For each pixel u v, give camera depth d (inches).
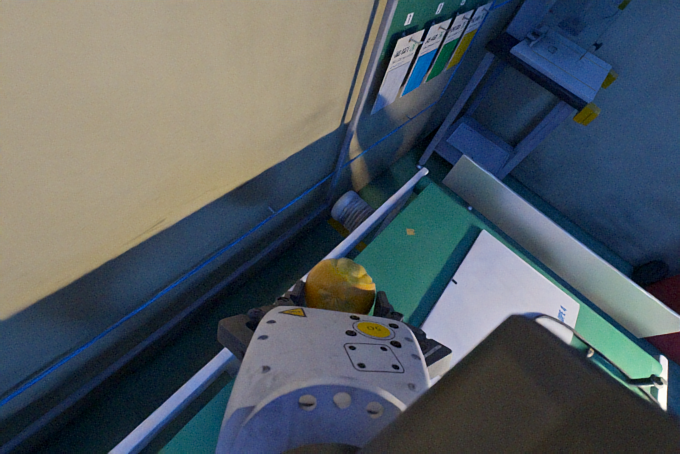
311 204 52.70
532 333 2.06
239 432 4.14
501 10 61.34
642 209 75.06
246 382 4.80
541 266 74.66
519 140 84.43
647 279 75.96
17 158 15.07
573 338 27.71
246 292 52.96
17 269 19.07
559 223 85.34
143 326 36.21
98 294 26.23
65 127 15.66
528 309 27.63
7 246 17.64
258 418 4.11
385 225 42.36
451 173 33.93
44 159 15.95
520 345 2.06
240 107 24.00
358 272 10.23
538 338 1.99
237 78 21.82
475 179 32.38
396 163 80.70
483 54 75.17
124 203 21.70
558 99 73.31
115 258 24.79
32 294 21.18
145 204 23.28
